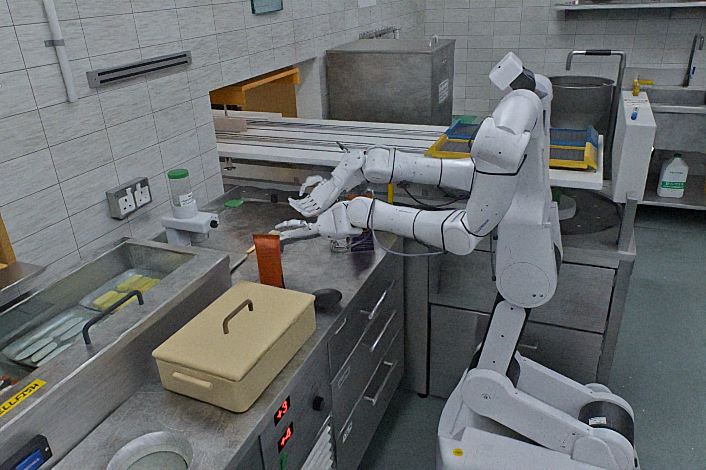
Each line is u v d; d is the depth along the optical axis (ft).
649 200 12.206
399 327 7.139
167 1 5.801
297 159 7.170
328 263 5.699
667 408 7.407
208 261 4.800
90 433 3.677
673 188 12.199
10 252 4.507
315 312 4.876
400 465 6.752
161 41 5.794
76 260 5.143
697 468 6.514
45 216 4.780
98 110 5.157
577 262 6.126
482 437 5.488
